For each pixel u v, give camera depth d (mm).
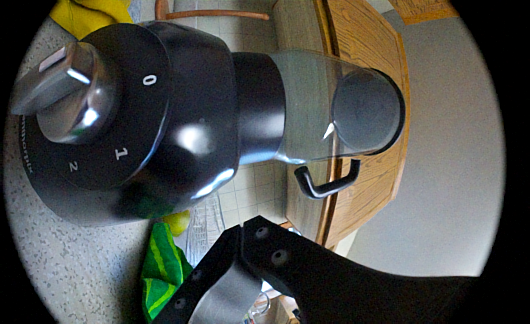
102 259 64
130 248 113
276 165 666
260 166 641
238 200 652
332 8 228
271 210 731
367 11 270
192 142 57
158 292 93
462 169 273
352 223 524
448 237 313
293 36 402
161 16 204
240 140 81
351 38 278
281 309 1144
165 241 170
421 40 314
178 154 54
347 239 1245
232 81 64
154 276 117
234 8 401
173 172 56
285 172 705
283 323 1153
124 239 108
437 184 471
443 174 424
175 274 136
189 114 52
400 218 782
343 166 374
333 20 241
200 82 52
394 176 610
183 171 60
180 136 52
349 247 1364
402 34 426
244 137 87
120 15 59
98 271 53
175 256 162
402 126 121
